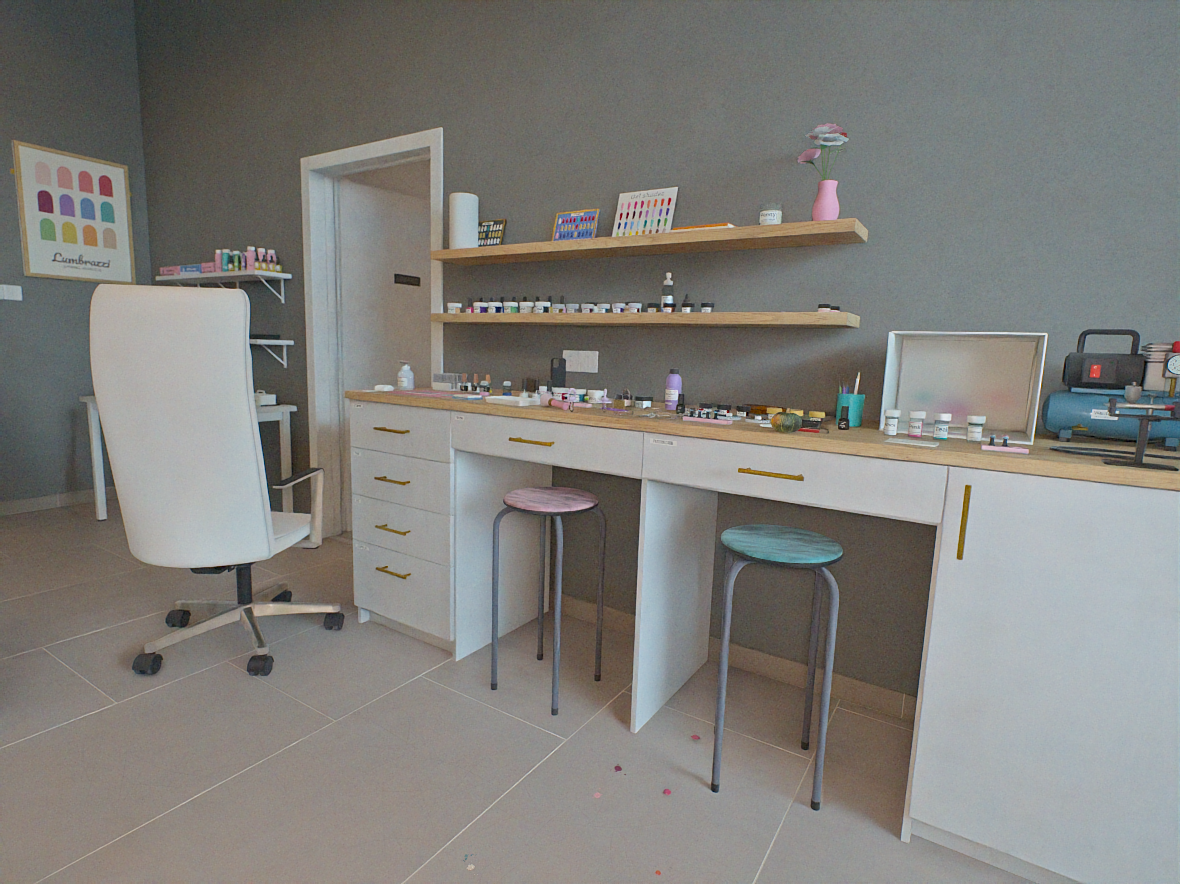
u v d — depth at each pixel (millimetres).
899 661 2005
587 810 1561
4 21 3646
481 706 1996
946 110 1785
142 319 1844
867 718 2004
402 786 1623
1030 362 1669
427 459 2232
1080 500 1229
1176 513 1155
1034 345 1661
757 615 2247
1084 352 1674
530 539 2575
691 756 1784
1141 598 1195
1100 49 1595
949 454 1332
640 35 2259
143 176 4306
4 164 3711
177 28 3898
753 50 2053
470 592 2299
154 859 1370
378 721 1898
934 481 1363
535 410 1919
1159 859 1221
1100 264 1638
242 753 1730
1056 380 1713
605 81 2353
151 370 1855
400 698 2025
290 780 1630
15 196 3767
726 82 2111
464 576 2263
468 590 2289
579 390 2217
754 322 1942
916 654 1976
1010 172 1720
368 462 2394
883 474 1417
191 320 1853
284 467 3612
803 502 1540
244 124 3621
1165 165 1552
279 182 3499
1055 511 1253
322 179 3402
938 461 1345
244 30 3528
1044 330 1716
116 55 4108
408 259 3906
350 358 3648
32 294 3880
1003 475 1294
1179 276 1559
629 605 2537
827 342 2023
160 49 4031
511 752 1774
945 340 1769
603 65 2350
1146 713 1208
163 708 1925
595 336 2492
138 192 4291
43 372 3965
